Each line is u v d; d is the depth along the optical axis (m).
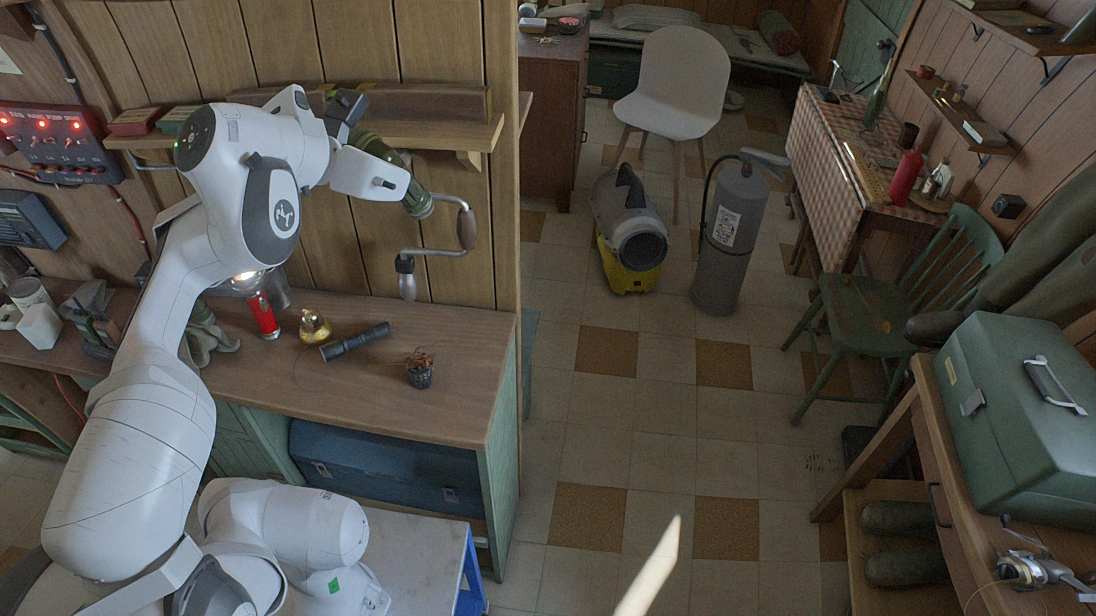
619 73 3.508
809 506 1.800
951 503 0.960
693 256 2.639
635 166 3.123
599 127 3.404
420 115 0.874
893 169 1.892
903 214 1.712
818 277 2.246
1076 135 1.304
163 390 0.412
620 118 2.588
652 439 2.010
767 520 1.779
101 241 1.264
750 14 3.590
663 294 2.476
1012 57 1.530
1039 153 1.394
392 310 1.235
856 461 1.499
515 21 0.803
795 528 1.749
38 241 1.213
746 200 1.967
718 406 2.095
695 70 2.608
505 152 0.960
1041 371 0.915
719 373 2.196
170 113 0.913
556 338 2.317
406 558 1.048
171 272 0.555
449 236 1.115
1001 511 0.890
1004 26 1.420
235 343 1.157
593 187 2.561
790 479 1.877
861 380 2.153
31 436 1.890
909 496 1.522
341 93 0.688
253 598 0.552
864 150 1.976
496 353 1.159
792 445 1.969
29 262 1.382
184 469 0.409
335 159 0.689
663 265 2.596
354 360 1.146
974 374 0.993
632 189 2.236
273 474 1.343
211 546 0.573
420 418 1.058
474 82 0.872
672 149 3.256
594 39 3.674
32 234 1.196
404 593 0.999
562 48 2.322
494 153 0.965
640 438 2.014
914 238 1.880
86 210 1.187
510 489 1.571
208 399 0.457
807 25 3.449
